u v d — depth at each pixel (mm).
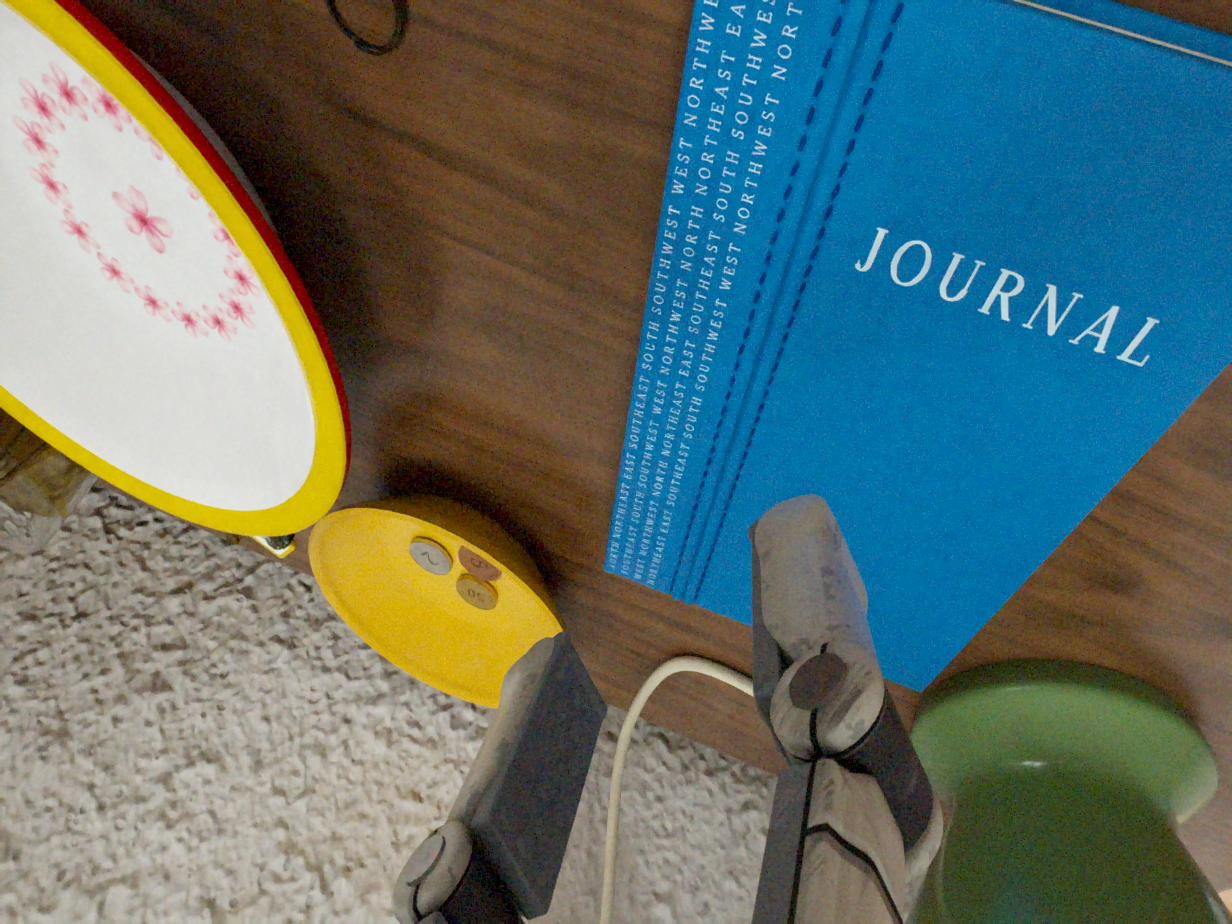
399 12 187
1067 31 134
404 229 239
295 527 294
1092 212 153
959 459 207
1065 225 156
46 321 297
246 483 303
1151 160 143
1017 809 268
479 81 196
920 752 325
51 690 402
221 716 410
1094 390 180
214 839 378
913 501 223
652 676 374
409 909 84
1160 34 142
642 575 296
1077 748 272
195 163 180
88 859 364
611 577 340
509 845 91
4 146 261
